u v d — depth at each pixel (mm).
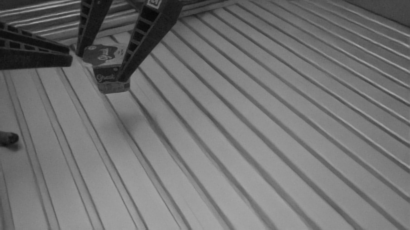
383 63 594
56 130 475
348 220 367
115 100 509
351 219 362
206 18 729
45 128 461
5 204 383
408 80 555
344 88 537
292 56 611
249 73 573
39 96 515
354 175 404
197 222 354
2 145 436
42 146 435
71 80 548
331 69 579
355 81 552
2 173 417
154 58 617
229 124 470
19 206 367
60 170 405
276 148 439
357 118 482
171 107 509
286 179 398
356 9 767
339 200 376
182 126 467
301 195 381
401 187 391
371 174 405
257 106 515
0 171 419
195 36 666
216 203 372
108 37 659
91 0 450
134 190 384
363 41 654
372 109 498
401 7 701
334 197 379
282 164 415
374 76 563
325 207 369
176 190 384
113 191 383
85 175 400
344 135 456
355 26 703
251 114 487
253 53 618
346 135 456
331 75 570
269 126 468
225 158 422
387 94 536
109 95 518
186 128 481
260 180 396
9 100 506
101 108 494
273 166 413
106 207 367
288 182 394
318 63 593
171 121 474
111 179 396
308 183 406
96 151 429
